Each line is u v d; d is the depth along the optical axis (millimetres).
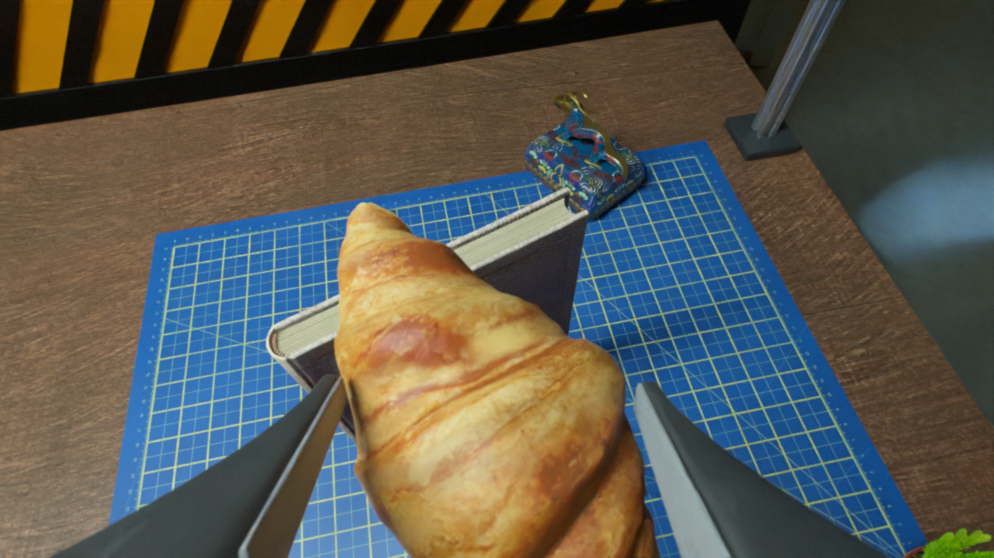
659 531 414
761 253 539
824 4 476
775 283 521
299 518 97
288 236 570
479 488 104
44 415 482
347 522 425
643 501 122
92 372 501
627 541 114
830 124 1740
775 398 464
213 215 592
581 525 111
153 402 481
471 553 104
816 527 82
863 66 1873
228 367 496
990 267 1452
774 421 454
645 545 121
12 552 426
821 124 1741
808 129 1732
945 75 1835
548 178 568
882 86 1820
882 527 411
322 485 440
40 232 587
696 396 467
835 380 470
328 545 417
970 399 461
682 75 681
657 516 420
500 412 109
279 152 637
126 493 443
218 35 730
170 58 744
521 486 103
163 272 552
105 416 479
